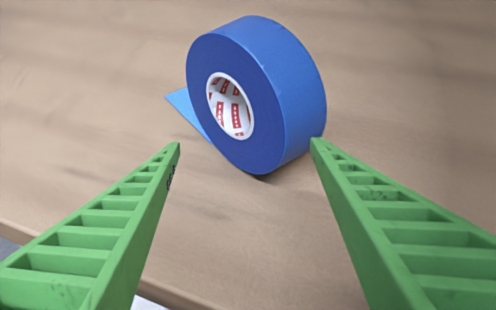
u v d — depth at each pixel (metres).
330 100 0.267
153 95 0.304
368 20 0.315
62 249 0.091
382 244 0.076
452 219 0.081
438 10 0.307
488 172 0.212
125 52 0.349
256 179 0.237
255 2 0.362
